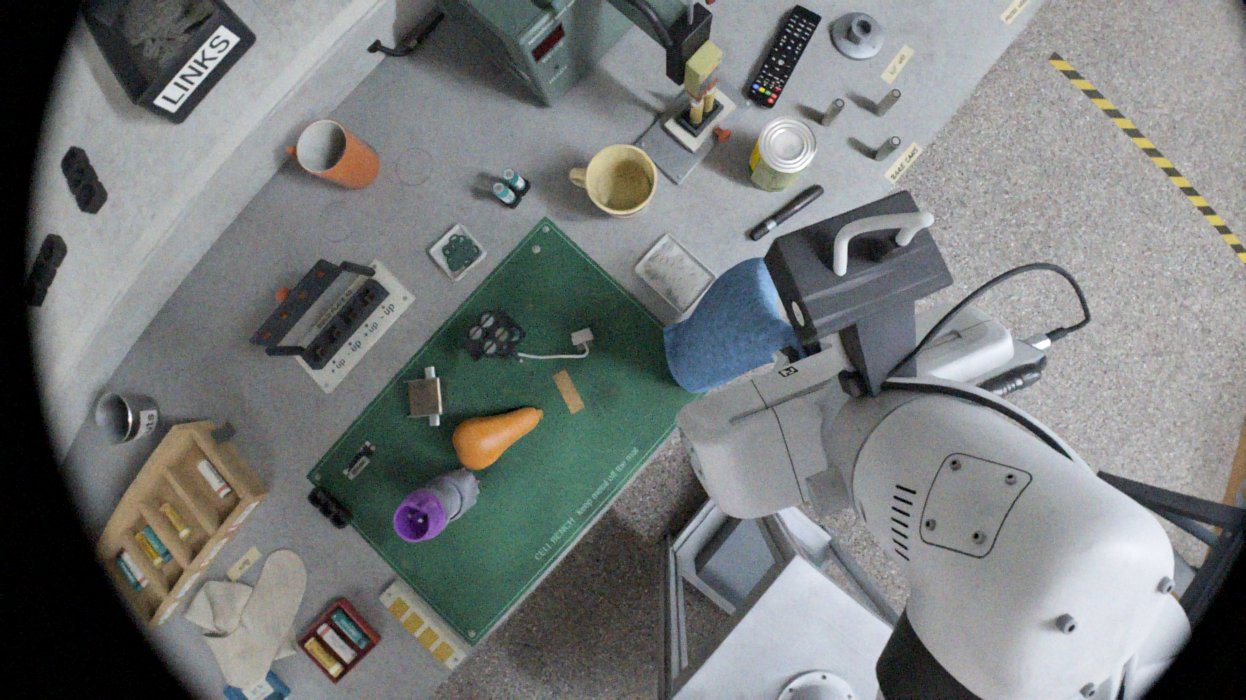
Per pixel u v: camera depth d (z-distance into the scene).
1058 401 1.652
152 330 0.789
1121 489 1.491
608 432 0.769
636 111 0.830
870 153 0.822
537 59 0.684
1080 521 0.145
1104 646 0.141
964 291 1.697
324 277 0.702
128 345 0.777
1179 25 1.823
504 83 0.837
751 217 0.810
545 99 0.786
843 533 1.607
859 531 1.607
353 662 0.725
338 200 0.814
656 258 0.795
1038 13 1.820
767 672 0.815
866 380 0.248
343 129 0.729
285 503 0.757
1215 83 1.794
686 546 1.462
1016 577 0.145
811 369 0.334
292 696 0.719
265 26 0.423
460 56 0.842
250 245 0.806
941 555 0.173
